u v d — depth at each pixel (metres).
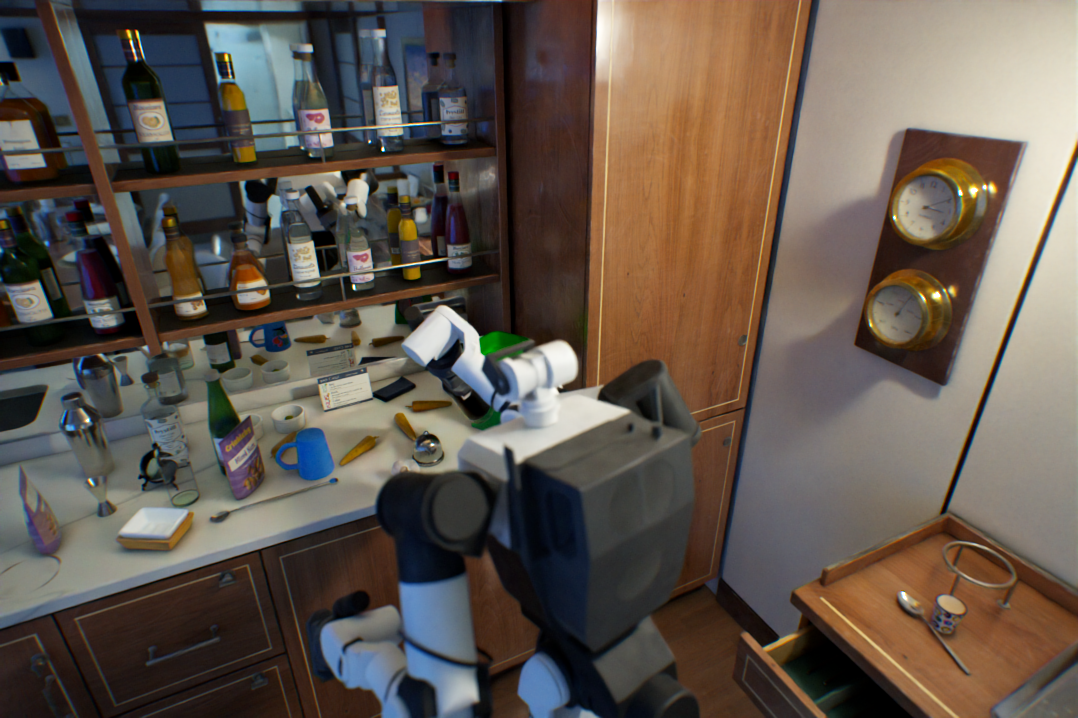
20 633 1.323
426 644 0.810
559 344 0.974
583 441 0.898
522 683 1.117
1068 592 1.284
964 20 1.255
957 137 1.295
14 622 1.288
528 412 0.957
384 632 1.066
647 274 1.652
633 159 1.494
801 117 1.637
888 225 1.469
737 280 1.801
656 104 1.461
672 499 0.875
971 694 1.136
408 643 0.816
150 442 1.795
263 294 1.720
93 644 1.403
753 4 1.464
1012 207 1.245
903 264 1.456
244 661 1.598
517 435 0.952
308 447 1.598
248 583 1.510
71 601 1.321
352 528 1.575
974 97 1.266
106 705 1.479
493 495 0.837
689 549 2.233
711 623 2.342
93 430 1.596
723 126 1.566
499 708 2.061
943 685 1.151
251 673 1.623
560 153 1.571
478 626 1.921
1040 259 1.222
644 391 1.038
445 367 1.375
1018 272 1.259
